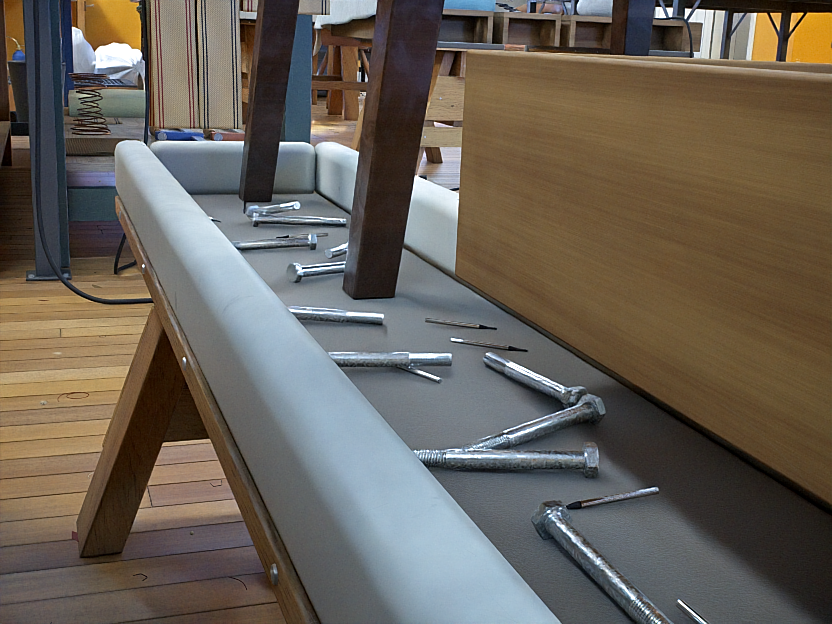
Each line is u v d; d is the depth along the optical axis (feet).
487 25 12.159
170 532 3.720
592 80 1.341
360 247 2.339
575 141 1.391
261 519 1.341
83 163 7.661
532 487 1.419
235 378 1.471
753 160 1.045
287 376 1.276
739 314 1.077
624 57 1.754
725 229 1.093
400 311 2.288
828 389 0.958
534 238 1.520
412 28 2.245
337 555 0.973
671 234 1.187
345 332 2.111
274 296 1.661
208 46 7.112
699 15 30.318
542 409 1.720
